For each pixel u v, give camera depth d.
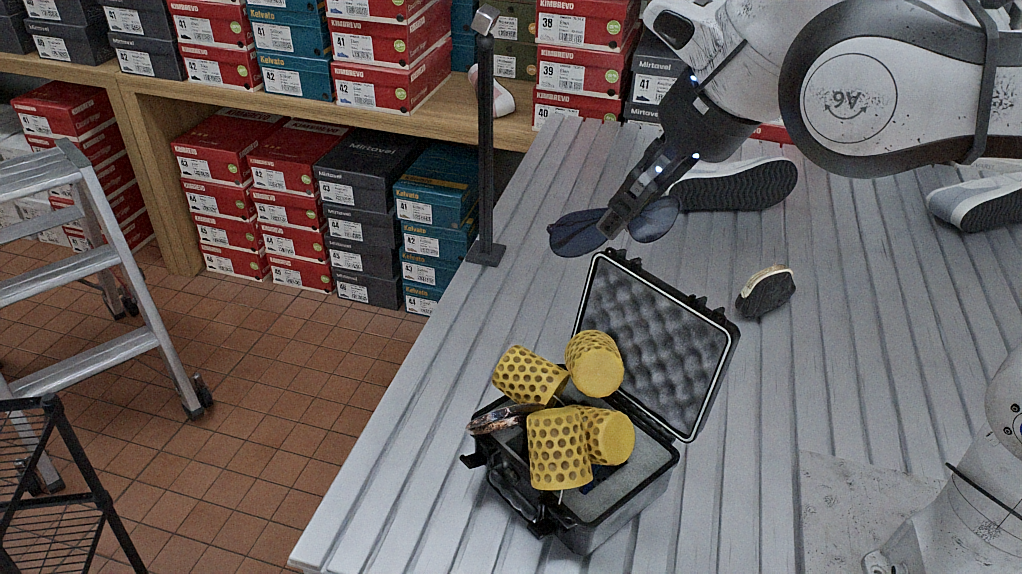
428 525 0.863
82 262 1.908
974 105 0.359
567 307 1.183
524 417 0.848
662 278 1.252
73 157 1.868
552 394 0.859
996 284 1.256
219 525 1.884
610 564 0.813
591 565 0.812
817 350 1.109
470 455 0.875
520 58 2.231
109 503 1.183
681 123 0.563
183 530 1.870
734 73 0.512
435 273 2.454
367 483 0.907
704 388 0.827
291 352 2.419
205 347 2.431
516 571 0.804
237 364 2.371
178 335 2.478
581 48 1.798
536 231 1.365
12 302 1.790
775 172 1.401
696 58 0.529
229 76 2.150
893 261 1.320
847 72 0.381
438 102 2.126
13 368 2.335
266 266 2.726
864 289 1.237
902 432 0.985
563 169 1.567
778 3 0.477
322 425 2.164
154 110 2.383
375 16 1.901
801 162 1.614
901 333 1.145
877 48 0.371
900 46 0.367
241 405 2.224
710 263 1.291
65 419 1.067
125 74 2.257
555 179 1.555
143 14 2.115
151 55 2.190
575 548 0.814
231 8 2.009
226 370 2.345
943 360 1.096
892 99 0.373
